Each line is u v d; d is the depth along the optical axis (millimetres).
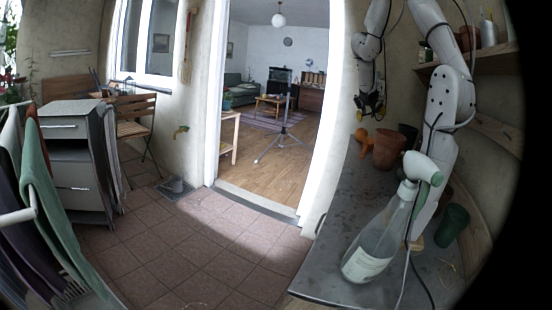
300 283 203
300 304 197
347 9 882
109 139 1068
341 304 144
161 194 1655
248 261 1033
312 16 4174
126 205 1412
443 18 180
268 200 1718
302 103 5582
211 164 1834
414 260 163
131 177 1835
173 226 1295
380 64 836
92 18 2644
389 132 591
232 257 1064
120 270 783
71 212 991
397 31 730
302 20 4763
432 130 206
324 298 165
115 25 2523
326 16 3894
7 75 539
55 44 2200
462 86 140
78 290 498
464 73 151
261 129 3763
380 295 130
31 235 135
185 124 1761
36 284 78
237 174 2156
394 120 827
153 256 975
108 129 1057
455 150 158
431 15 202
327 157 1096
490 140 133
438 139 187
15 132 235
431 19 205
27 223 143
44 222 141
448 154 167
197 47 1553
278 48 6128
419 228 195
